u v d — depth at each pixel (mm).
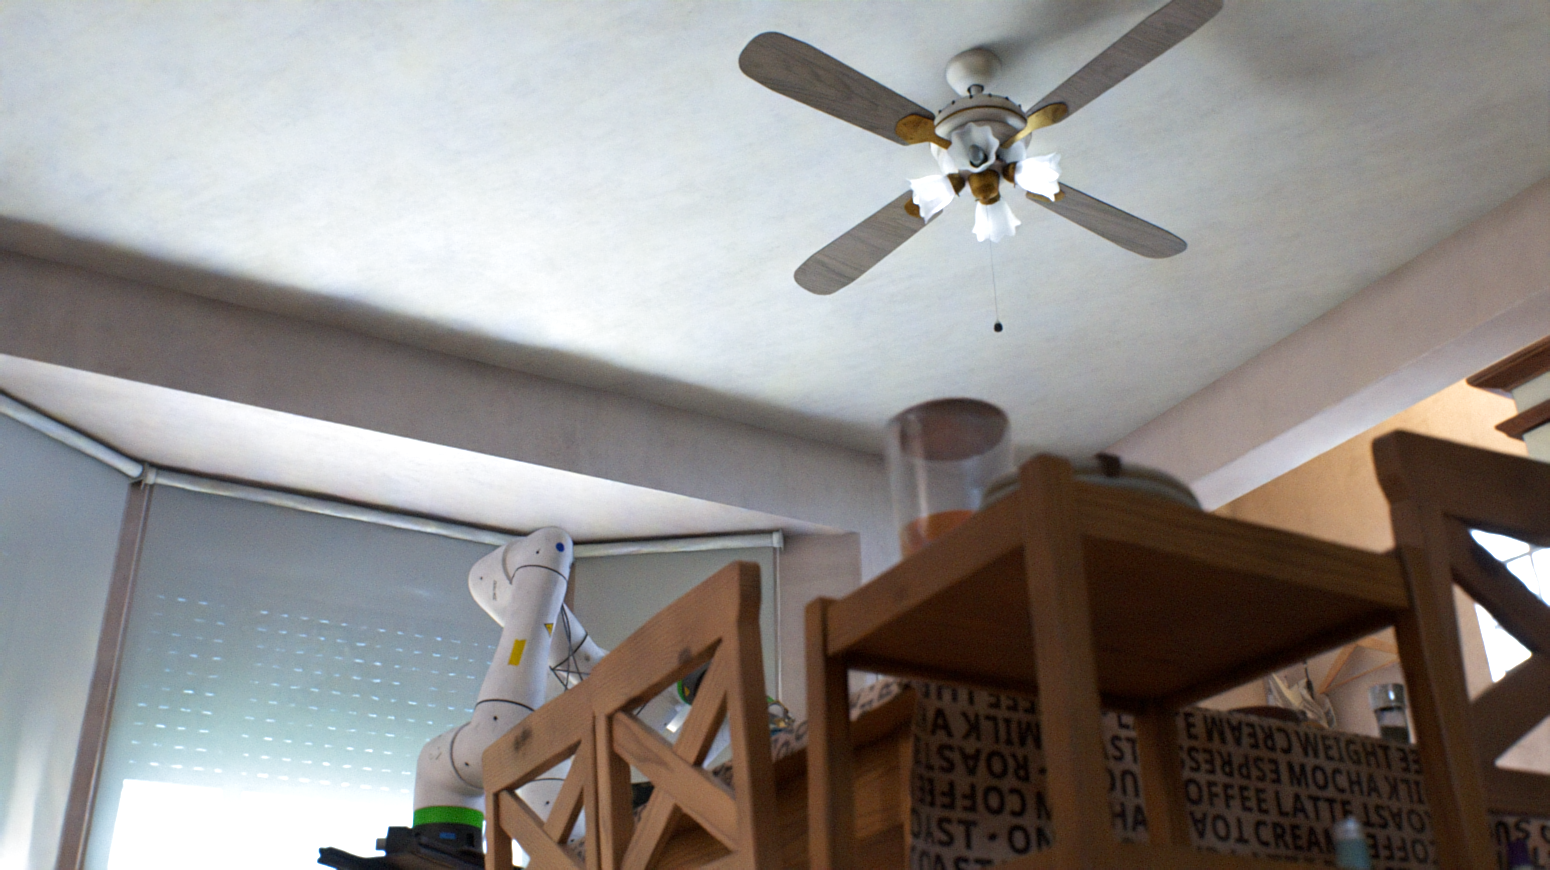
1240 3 3403
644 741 2064
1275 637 1556
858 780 1968
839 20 3432
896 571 1455
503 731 2830
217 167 3871
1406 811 2061
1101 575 1399
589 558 5225
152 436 4493
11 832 4002
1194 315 4576
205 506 4709
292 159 3847
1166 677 1666
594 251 4229
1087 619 1230
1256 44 3523
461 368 4713
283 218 4070
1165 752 1705
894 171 3928
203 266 4266
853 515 5212
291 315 4500
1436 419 5370
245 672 4562
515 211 4057
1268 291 4464
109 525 4508
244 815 4396
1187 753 1917
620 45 3494
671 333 4623
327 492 4850
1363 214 4128
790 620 5083
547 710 2393
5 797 4008
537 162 3873
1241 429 4781
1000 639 1549
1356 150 3879
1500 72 3622
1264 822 1930
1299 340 4641
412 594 4914
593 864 2168
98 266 4258
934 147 3482
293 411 4391
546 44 3487
